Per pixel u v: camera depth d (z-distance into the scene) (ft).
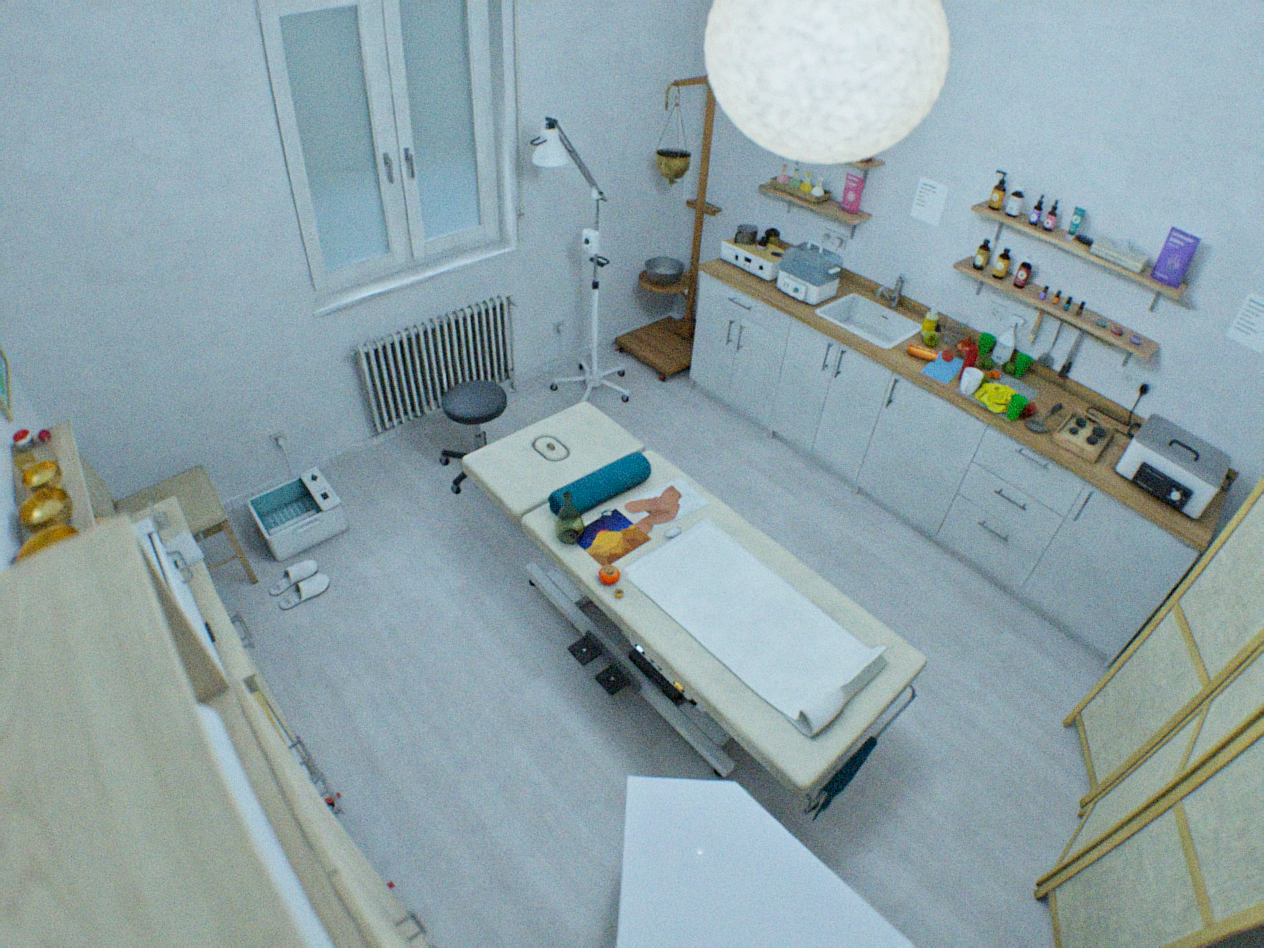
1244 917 4.142
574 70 11.730
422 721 8.985
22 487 6.018
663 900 5.253
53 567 2.471
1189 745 5.744
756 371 13.225
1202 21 6.743
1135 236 8.604
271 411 11.442
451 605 10.476
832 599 8.226
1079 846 6.964
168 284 9.185
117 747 1.940
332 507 11.083
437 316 12.741
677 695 9.076
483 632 10.127
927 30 3.976
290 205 9.819
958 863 7.628
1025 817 8.030
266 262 10.041
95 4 6.668
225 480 11.491
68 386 8.861
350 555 11.143
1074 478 9.054
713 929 5.079
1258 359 7.869
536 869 7.595
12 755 1.863
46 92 6.825
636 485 9.657
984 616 10.551
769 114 4.447
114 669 2.154
